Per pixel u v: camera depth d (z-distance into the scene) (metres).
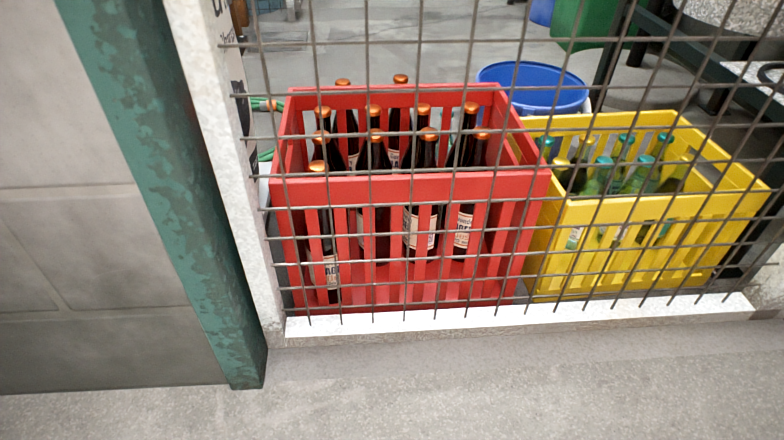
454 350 0.769
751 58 0.449
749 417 0.680
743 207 0.733
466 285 0.778
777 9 0.417
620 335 0.791
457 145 0.498
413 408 0.692
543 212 0.772
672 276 0.848
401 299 0.840
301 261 0.841
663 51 0.439
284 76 1.586
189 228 0.473
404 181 0.617
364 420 0.678
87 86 0.376
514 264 0.749
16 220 0.467
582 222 0.710
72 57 0.359
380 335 0.706
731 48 1.471
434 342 0.781
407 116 0.875
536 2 1.981
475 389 0.716
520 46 0.427
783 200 0.776
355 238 0.962
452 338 0.725
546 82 1.120
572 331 0.797
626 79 1.447
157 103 0.379
